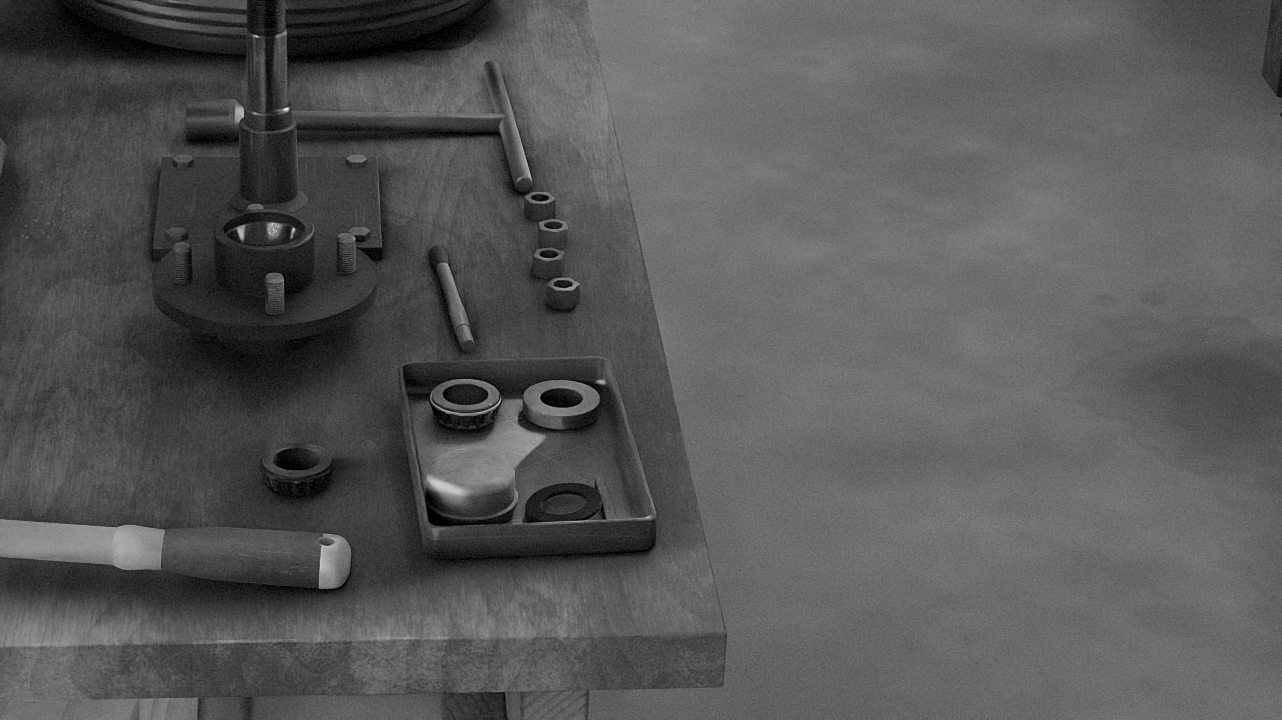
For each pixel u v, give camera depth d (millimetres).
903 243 4163
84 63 2346
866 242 4161
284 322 1886
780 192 4296
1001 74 4719
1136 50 4832
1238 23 4955
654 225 4182
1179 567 3436
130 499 1769
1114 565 3434
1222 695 3209
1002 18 4932
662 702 3155
